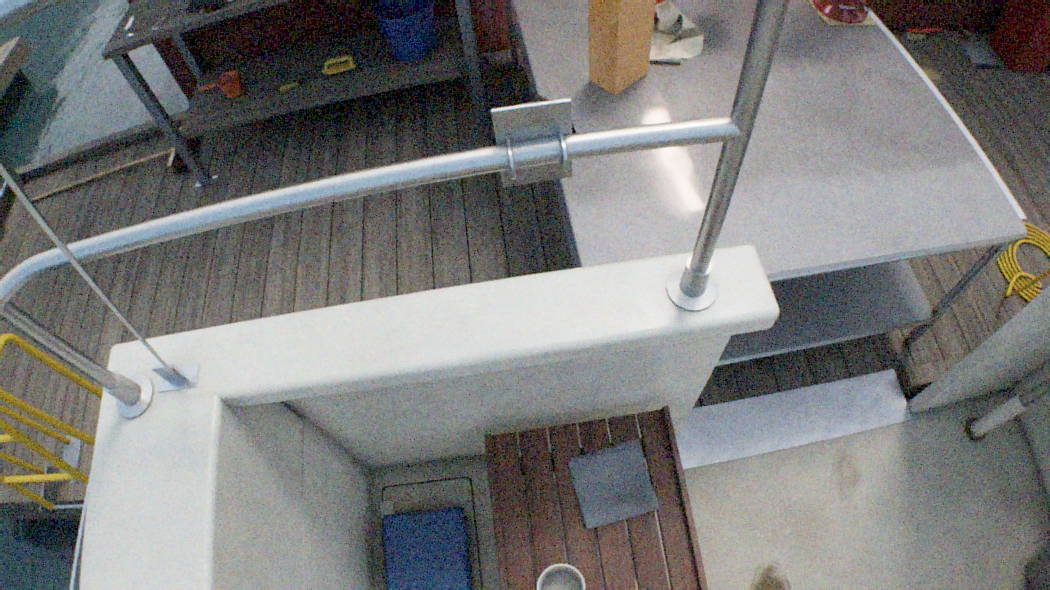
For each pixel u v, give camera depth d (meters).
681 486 1.089
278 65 2.544
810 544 1.636
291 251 2.364
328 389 0.784
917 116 1.482
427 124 2.646
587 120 1.547
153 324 2.265
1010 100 2.494
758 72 0.444
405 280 2.236
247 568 0.750
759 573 1.616
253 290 2.289
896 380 1.848
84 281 2.436
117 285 2.395
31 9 0.288
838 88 1.553
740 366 1.943
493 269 2.221
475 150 0.513
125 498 0.707
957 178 1.361
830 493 1.702
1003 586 1.459
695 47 1.639
